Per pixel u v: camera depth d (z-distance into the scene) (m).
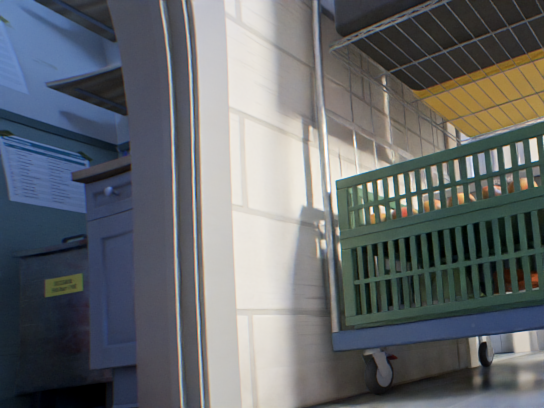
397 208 1.089
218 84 0.987
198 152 0.932
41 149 2.124
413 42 1.279
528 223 1.136
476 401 0.871
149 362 0.951
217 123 0.974
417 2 1.131
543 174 0.954
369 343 1.112
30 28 2.224
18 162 2.068
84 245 1.841
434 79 1.471
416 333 1.063
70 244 1.859
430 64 1.394
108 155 2.307
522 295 0.955
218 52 0.996
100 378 1.760
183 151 0.941
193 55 0.954
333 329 1.156
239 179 1.027
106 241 1.704
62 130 2.186
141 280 0.975
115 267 1.666
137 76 1.011
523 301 0.954
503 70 1.466
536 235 0.954
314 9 1.239
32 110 2.141
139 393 0.958
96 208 1.725
